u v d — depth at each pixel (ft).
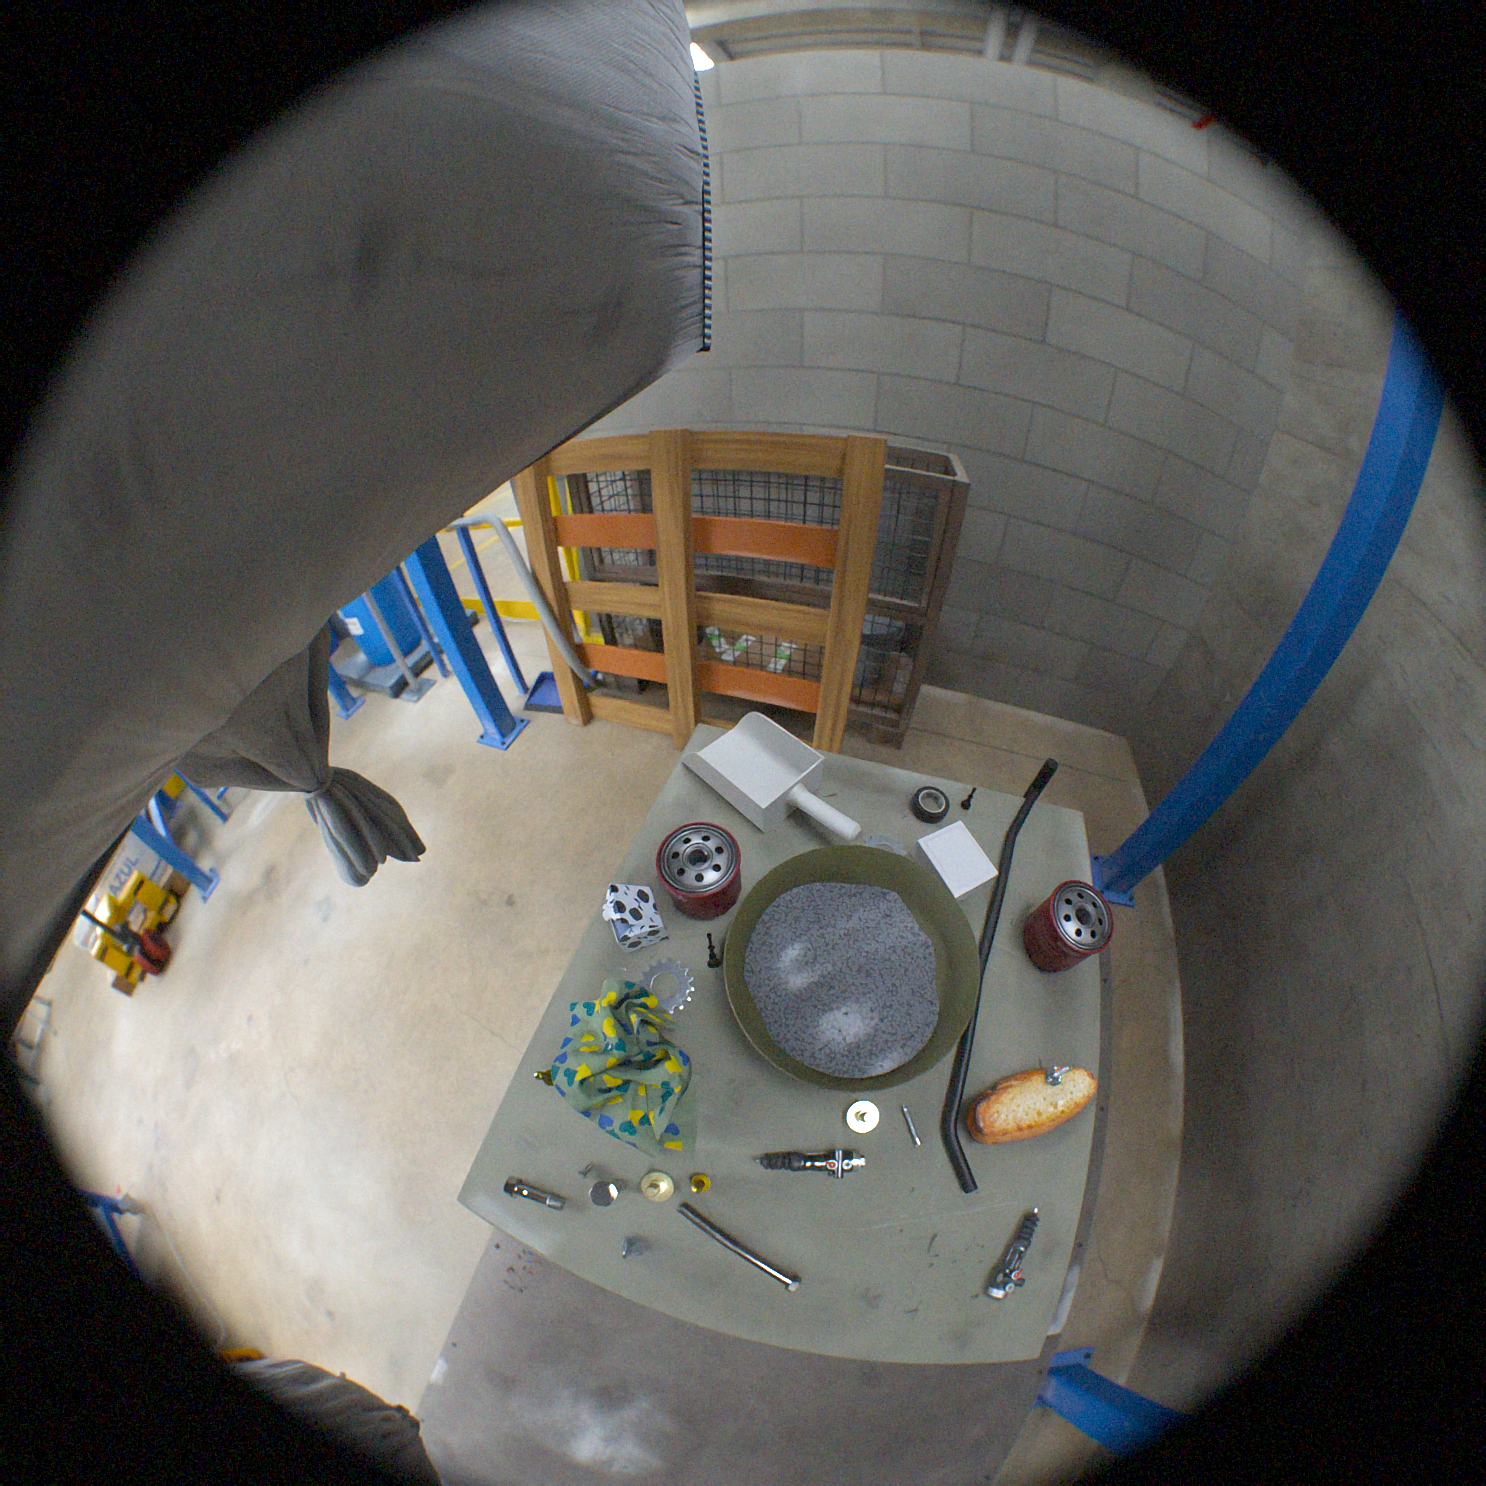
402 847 2.014
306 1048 2.743
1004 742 5.371
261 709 1.043
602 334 0.916
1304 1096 0.984
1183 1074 2.392
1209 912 2.915
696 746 2.484
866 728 5.593
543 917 4.007
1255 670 2.713
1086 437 3.111
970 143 1.272
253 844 4.395
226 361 0.186
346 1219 1.690
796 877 1.706
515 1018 3.326
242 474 0.335
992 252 2.137
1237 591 2.948
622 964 1.689
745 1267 0.907
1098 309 2.100
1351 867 1.296
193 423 0.198
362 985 3.336
